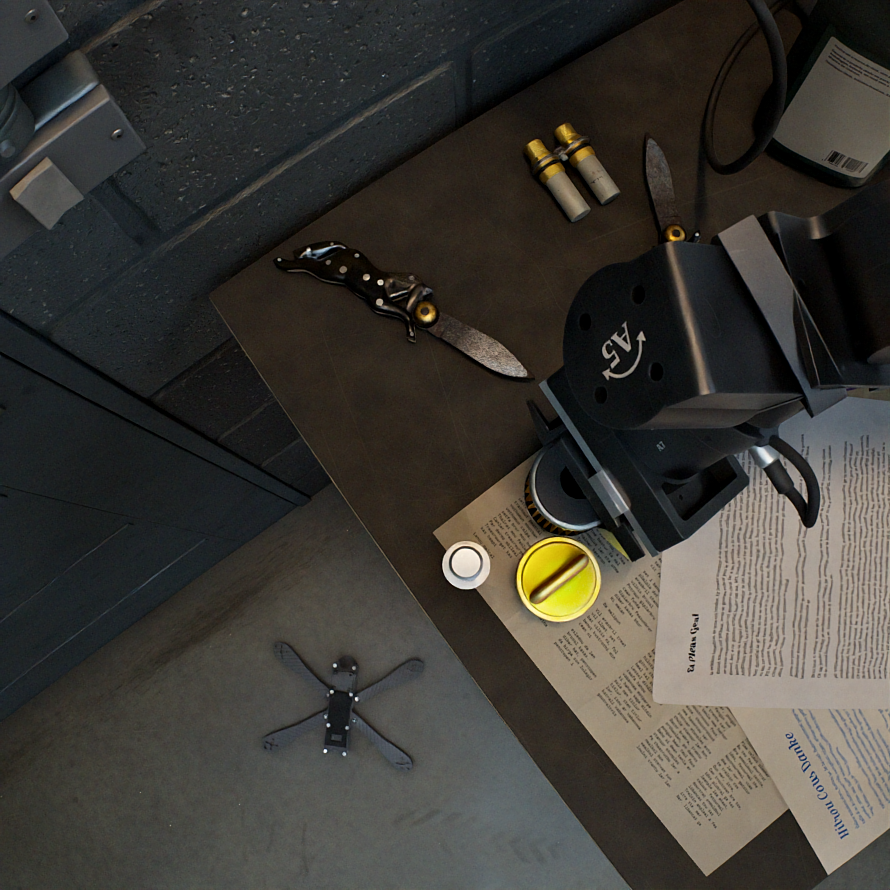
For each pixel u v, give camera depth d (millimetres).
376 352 584
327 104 502
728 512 564
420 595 558
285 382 581
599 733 542
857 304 298
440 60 541
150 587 1283
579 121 612
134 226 488
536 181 604
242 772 1398
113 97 360
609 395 312
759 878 525
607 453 407
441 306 589
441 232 598
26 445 621
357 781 1396
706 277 291
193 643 1434
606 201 593
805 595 553
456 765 1400
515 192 602
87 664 1428
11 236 351
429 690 1420
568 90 616
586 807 535
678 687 544
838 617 550
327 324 588
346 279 578
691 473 404
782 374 303
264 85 445
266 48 417
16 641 1046
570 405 411
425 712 1414
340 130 540
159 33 356
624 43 623
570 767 539
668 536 399
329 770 1399
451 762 1400
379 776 1397
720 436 368
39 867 1363
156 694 1420
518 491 568
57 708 1414
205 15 365
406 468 571
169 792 1391
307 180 568
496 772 1397
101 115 325
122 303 548
